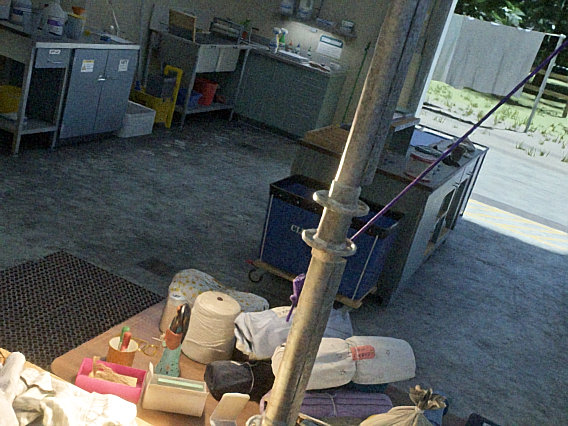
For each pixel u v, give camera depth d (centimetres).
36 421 175.6
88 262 455.9
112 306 413.0
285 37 953.5
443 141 659.2
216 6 930.0
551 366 500.8
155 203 585.6
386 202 504.3
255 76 914.2
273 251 481.2
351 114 939.6
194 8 885.2
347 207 158.1
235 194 661.2
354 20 917.7
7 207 502.8
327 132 537.7
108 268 457.9
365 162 157.0
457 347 488.0
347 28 907.1
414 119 541.5
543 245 779.9
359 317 489.9
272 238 478.3
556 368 500.0
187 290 255.0
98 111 672.9
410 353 223.7
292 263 477.5
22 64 636.4
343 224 159.9
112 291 429.3
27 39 573.4
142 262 478.5
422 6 149.6
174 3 843.2
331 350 210.4
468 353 484.1
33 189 544.8
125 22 773.9
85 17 671.6
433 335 495.2
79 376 204.1
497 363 482.0
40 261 440.7
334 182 158.9
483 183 989.5
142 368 224.3
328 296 167.3
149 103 781.4
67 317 389.9
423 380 433.2
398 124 502.3
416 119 544.0
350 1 915.4
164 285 456.7
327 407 219.0
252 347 219.9
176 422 204.5
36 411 176.5
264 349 217.9
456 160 594.0
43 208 517.3
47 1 661.5
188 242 530.0
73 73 623.2
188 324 220.4
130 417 181.0
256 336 217.0
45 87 632.2
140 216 551.6
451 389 432.4
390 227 454.4
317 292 164.7
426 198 493.0
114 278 446.1
